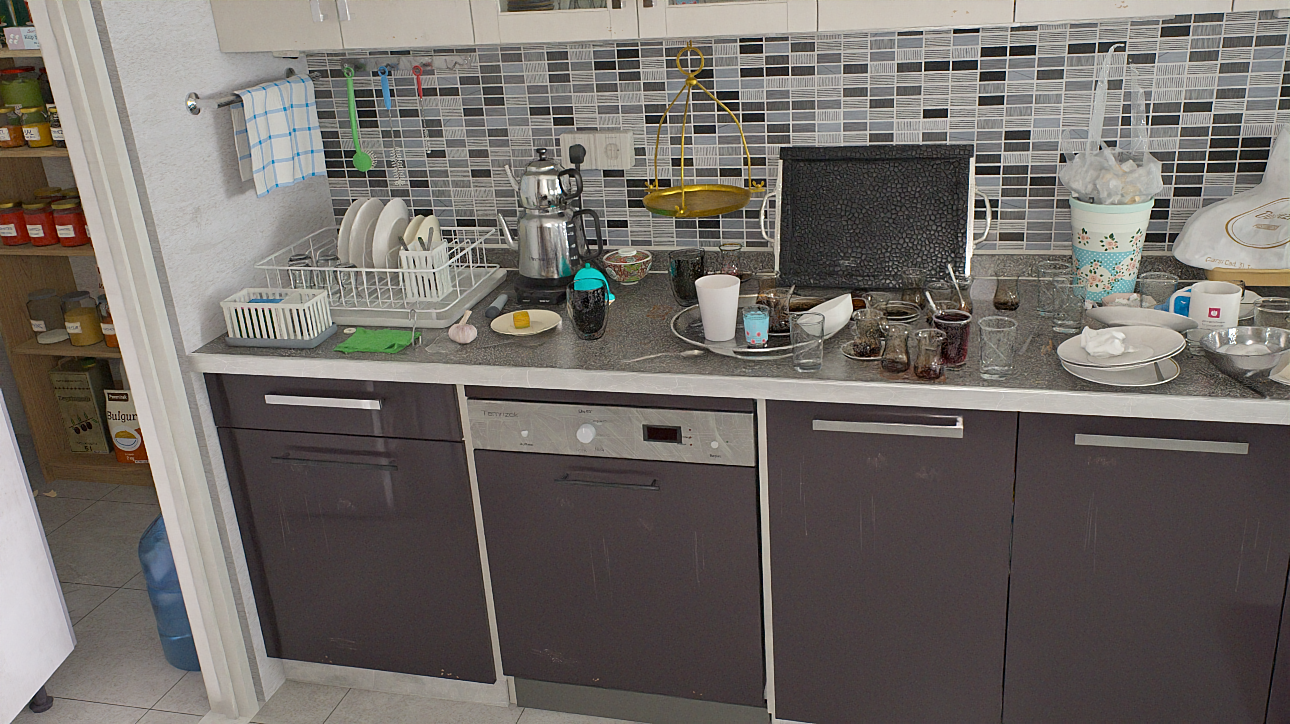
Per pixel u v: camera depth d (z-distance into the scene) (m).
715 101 2.549
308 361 2.310
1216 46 2.252
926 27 2.111
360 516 2.473
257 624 2.668
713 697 2.406
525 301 2.539
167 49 2.301
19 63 3.703
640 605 2.366
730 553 2.260
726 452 2.177
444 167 2.785
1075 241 2.321
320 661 2.668
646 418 2.195
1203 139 2.320
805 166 2.530
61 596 2.767
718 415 2.151
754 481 2.185
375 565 2.514
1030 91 2.370
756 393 2.074
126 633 3.028
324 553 2.539
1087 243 2.290
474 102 2.701
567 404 2.231
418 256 2.435
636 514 2.284
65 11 2.086
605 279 2.493
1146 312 2.005
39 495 3.826
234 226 2.526
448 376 2.236
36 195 3.711
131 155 2.234
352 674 2.726
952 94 2.412
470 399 2.286
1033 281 2.476
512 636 2.488
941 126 2.442
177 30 2.328
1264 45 2.230
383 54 2.716
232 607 2.573
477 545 2.430
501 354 2.271
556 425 2.254
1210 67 2.268
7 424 2.590
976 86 2.393
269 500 2.523
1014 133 2.409
